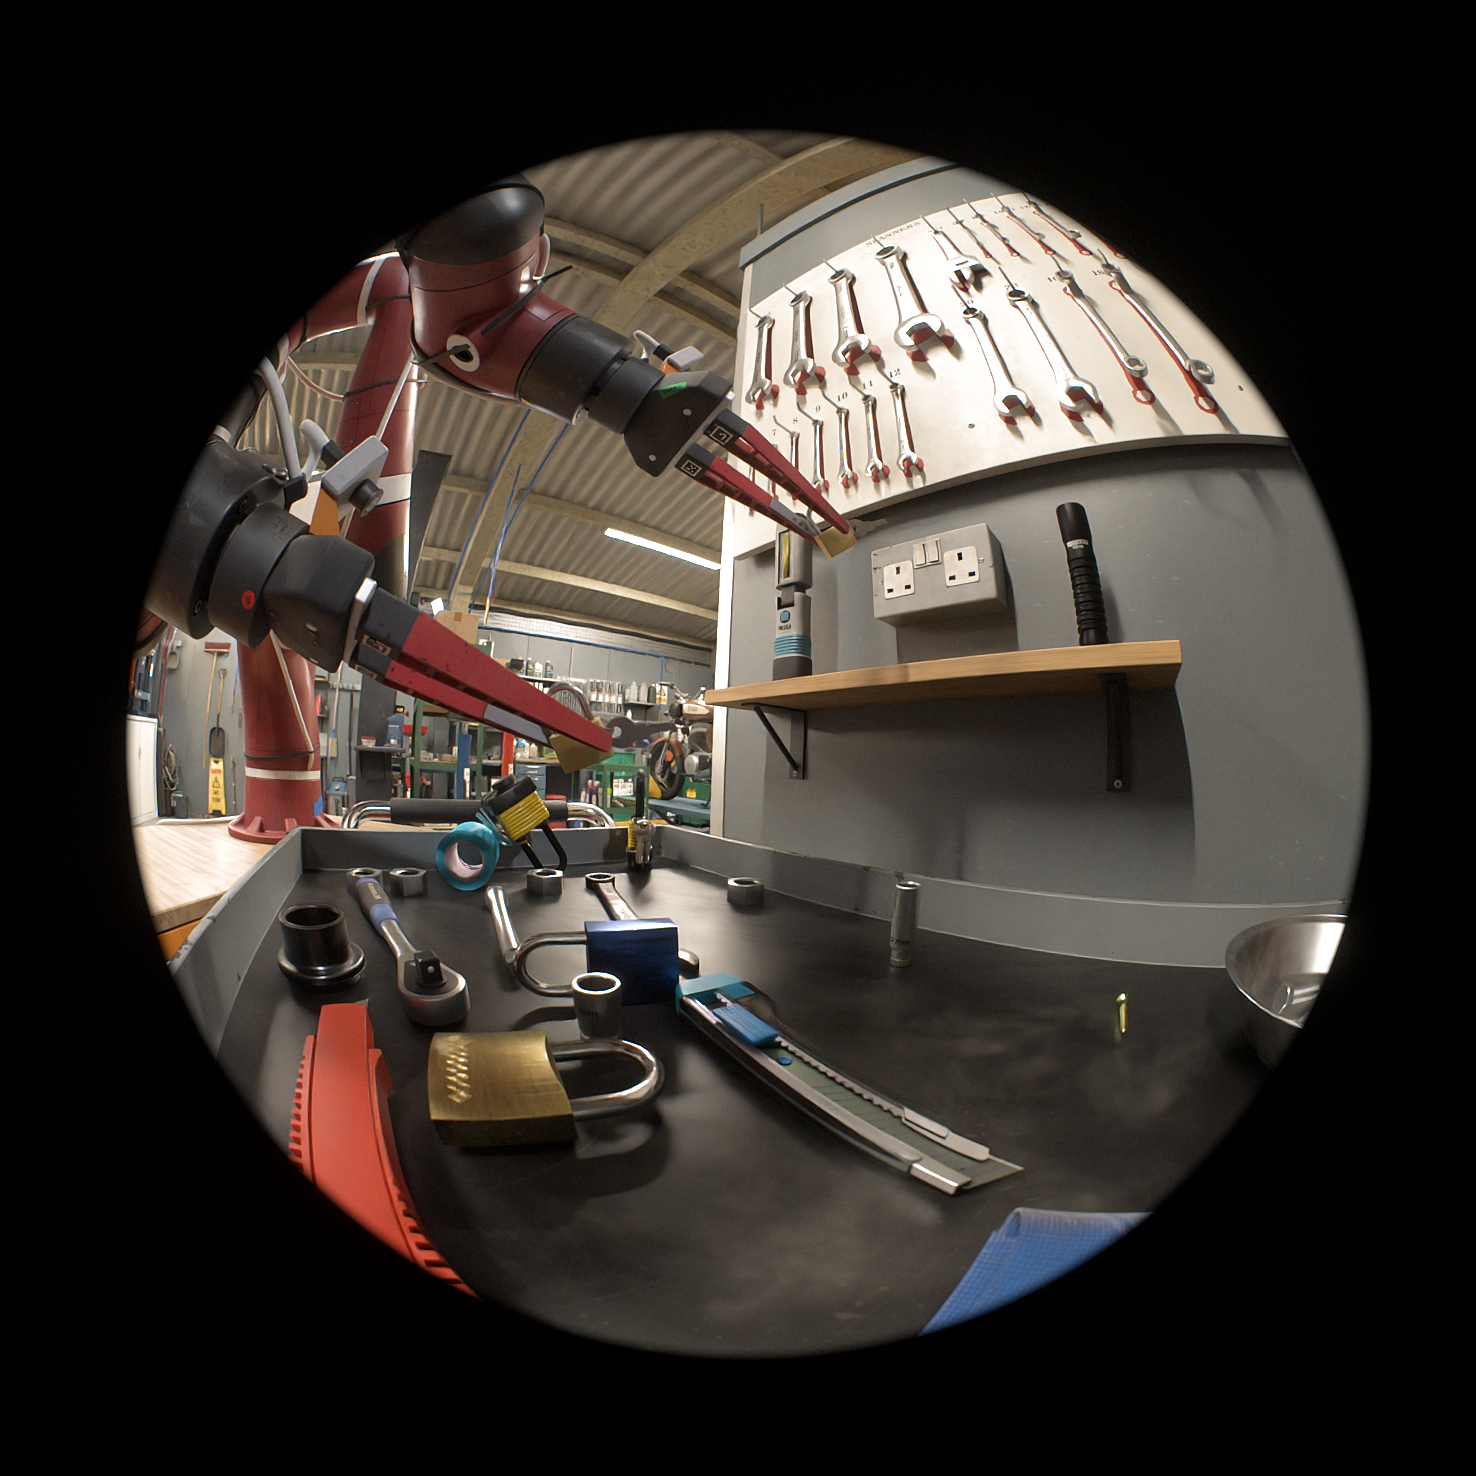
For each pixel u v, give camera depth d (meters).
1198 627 0.267
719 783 0.742
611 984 0.163
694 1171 0.089
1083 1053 0.122
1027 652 0.307
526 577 4.982
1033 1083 0.114
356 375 0.223
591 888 0.382
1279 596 0.188
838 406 0.532
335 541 0.104
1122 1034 0.125
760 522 0.663
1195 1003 0.121
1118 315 0.218
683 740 4.447
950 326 0.401
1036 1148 0.079
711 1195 0.079
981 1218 0.058
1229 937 0.141
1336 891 0.117
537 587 5.298
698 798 6.520
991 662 0.330
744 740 0.708
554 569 4.967
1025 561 0.403
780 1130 0.110
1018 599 0.411
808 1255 0.056
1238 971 0.093
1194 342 0.151
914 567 0.455
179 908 0.112
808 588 0.565
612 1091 0.124
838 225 0.562
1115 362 0.251
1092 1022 0.143
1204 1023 0.102
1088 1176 0.057
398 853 0.346
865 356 0.511
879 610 0.488
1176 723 0.289
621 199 1.011
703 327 2.181
